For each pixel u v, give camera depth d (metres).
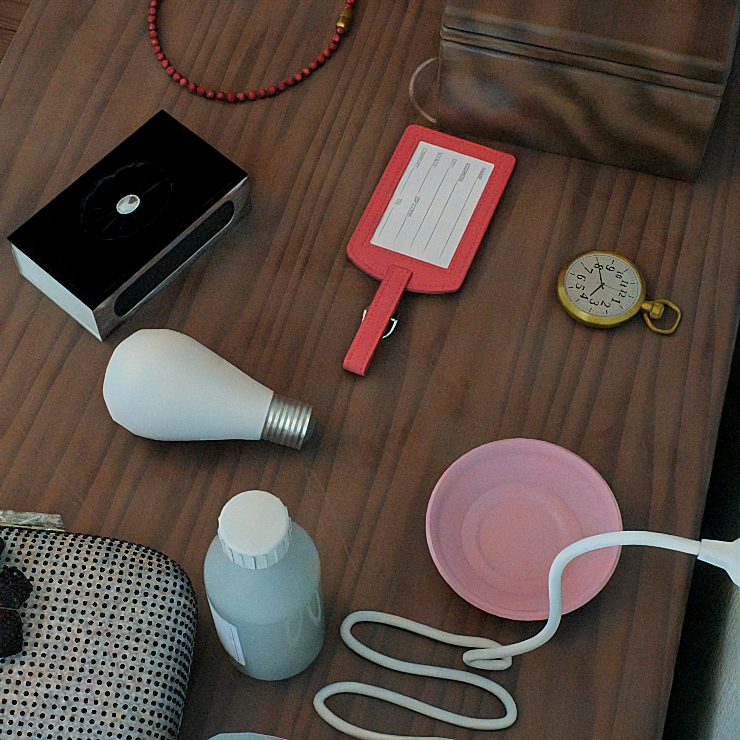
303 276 0.879
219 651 0.771
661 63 0.827
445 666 0.766
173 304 0.870
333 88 0.945
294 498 0.811
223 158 0.873
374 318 0.852
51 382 0.846
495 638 0.773
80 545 0.733
